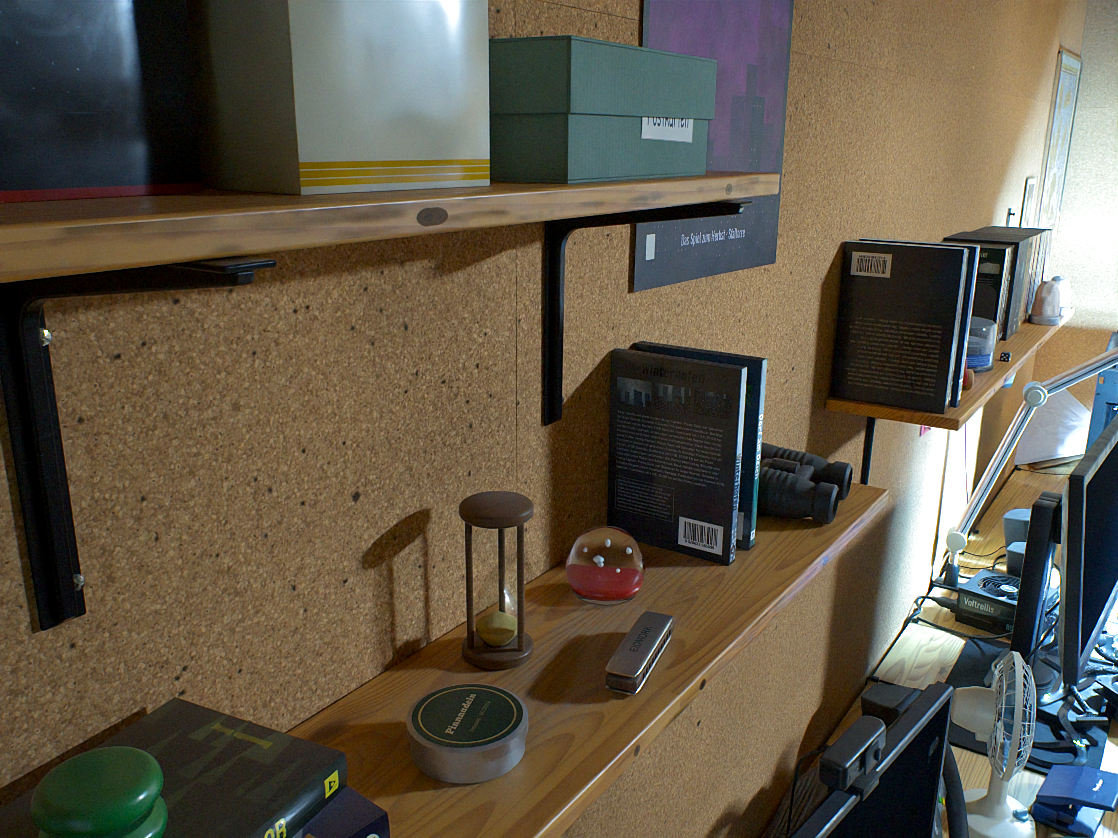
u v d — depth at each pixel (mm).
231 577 598
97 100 408
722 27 1015
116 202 394
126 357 515
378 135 476
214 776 495
